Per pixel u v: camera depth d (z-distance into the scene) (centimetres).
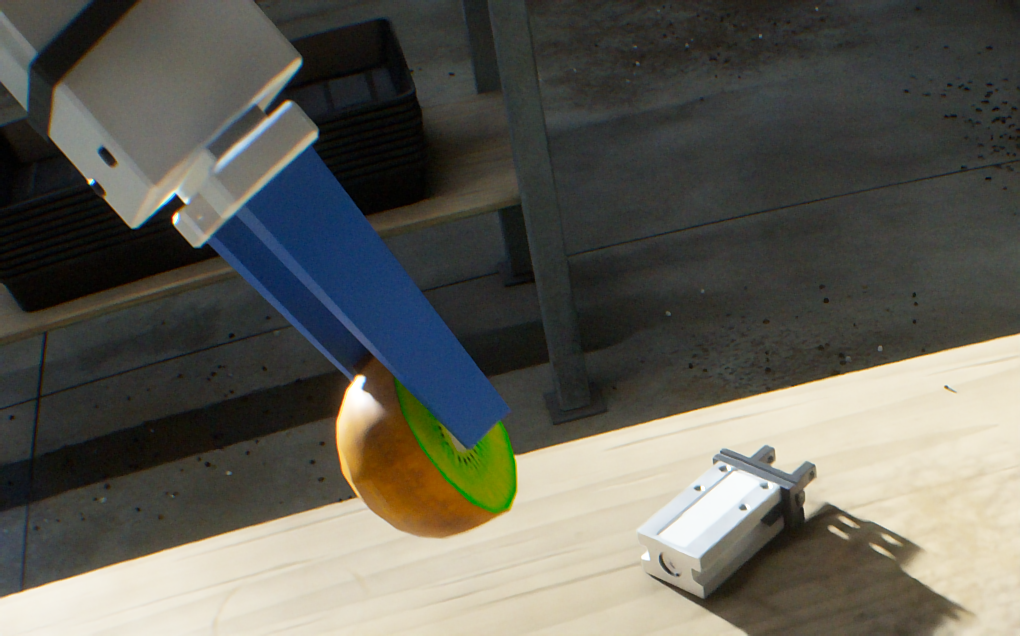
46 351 233.6
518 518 58.7
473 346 224.2
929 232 239.5
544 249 194.0
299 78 201.6
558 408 211.0
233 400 219.1
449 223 250.8
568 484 60.0
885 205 246.1
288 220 38.7
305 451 209.0
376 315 40.6
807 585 55.3
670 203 250.4
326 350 46.0
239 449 210.4
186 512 201.3
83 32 35.6
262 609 56.0
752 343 220.3
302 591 56.5
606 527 58.1
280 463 207.5
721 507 55.5
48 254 177.6
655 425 62.3
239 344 229.6
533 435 208.1
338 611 55.6
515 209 229.0
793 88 278.8
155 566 58.1
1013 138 260.8
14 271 176.6
